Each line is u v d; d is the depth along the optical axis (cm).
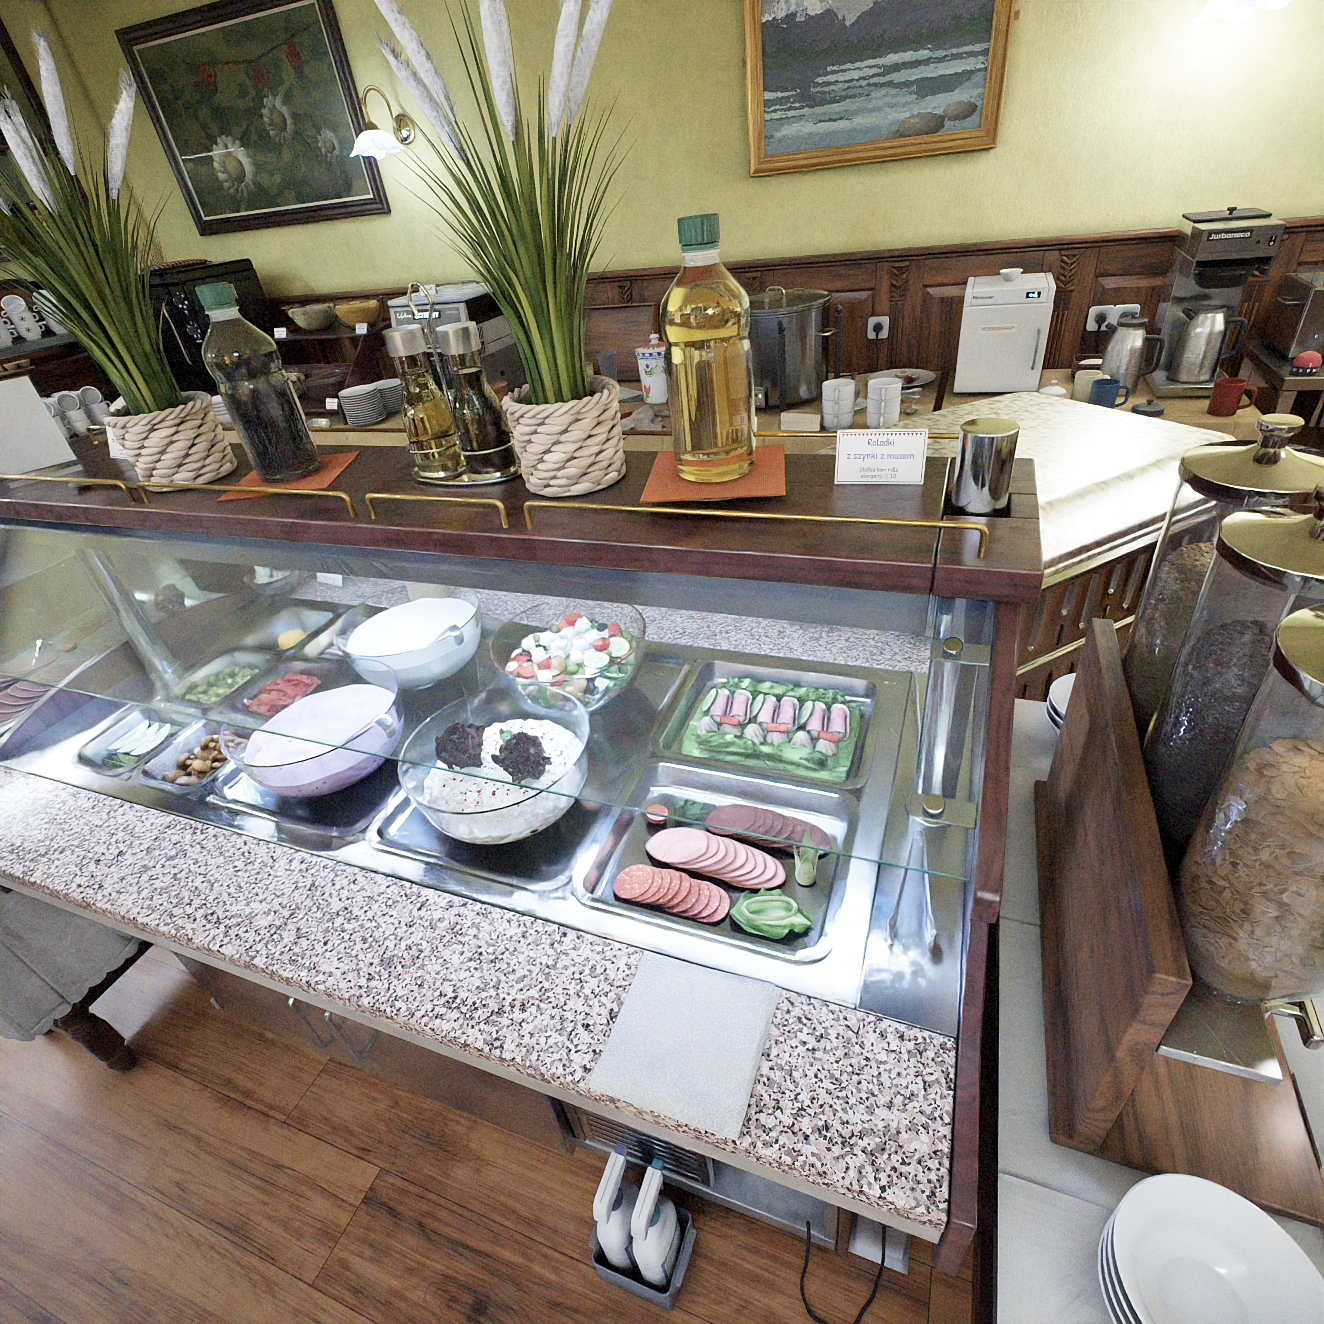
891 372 291.7
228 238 383.8
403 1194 136.8
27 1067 166.3
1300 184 230.2
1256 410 218.5
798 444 244.0
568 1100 73.9
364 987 79.5
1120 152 240.9
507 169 63.5
